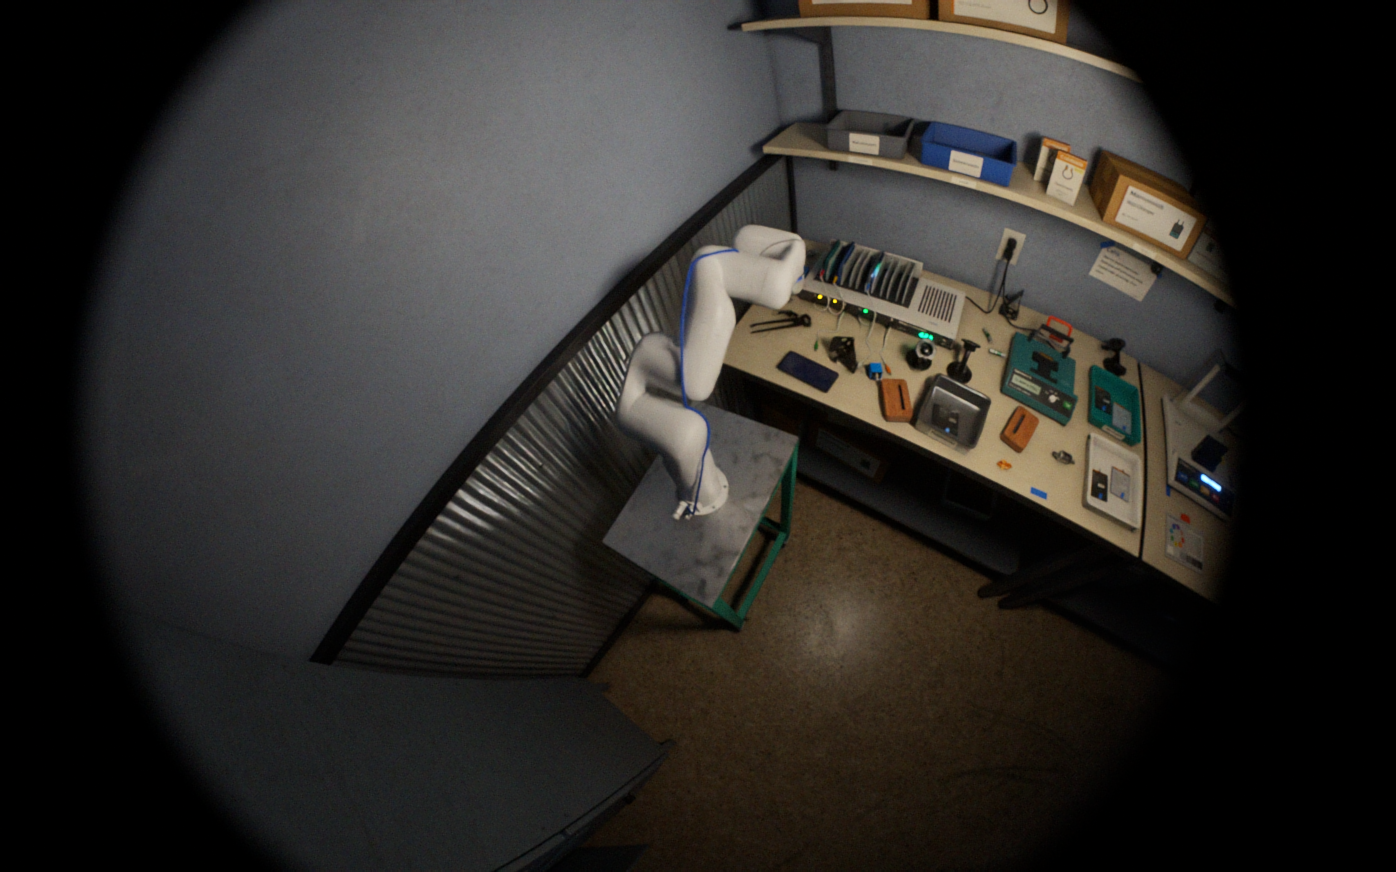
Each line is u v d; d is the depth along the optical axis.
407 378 0.541
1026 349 0.793
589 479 0.994
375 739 0.424
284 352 0.373
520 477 0.803
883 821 0.876
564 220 0.646
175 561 0.285
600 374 0.874
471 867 0.308
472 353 0.620
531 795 0.554
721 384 1.378
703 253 0.599
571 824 0.535
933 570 1.354
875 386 0.925
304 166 0.299
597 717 1.110
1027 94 0.485
